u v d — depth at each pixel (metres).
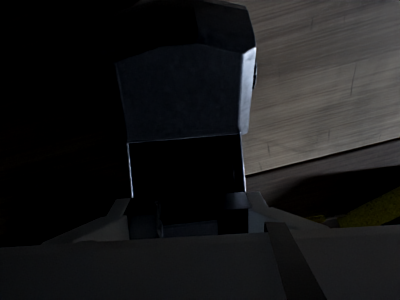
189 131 0.145
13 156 0.204
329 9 0.159
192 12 0.126
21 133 0.191
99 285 0.051
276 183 0.267
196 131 0.145
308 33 0.167
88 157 0.214
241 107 0.141
